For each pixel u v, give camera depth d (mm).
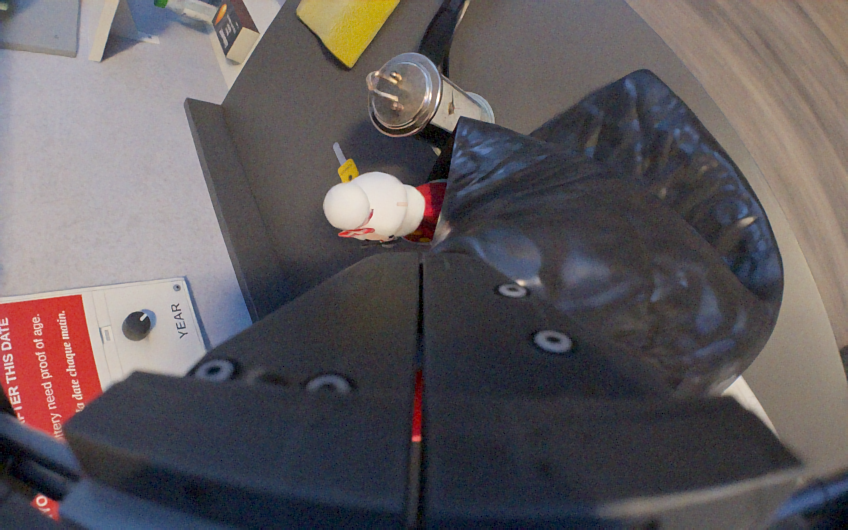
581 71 207
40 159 309
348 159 355
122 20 456
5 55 317
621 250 97
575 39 206
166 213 390
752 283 112
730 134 149
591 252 97
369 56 328
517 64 237
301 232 416
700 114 160
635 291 95
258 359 52
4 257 249
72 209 314
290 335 59
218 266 405
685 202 148
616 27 186
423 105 187
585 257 96
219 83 579
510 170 162
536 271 94
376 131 331
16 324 225
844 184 432
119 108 410
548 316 59
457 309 64
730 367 107
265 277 423
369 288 77
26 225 274
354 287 79
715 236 134
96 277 303
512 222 102
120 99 418
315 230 399
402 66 193
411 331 58
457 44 266
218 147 478
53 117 338
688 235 104
